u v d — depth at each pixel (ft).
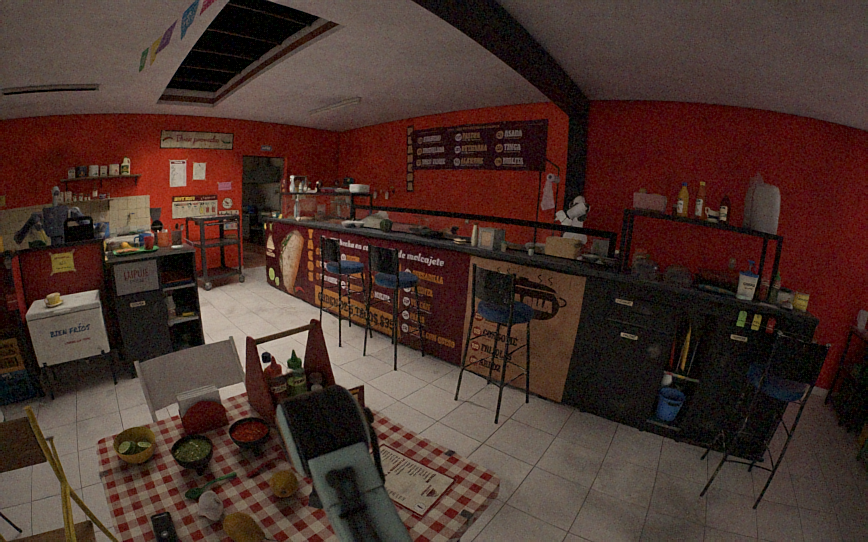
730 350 5.017
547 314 7.508
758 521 3.151
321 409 0.781
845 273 5.539
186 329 8.872
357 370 8.882
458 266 8.881
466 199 15.808
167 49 6.662
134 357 6.684
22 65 4.023
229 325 10.908
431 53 8.751
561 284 7.208
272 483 2.031
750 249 8.028
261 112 15.597
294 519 1.904
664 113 9.330
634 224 10.831
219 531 1.645
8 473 2.474
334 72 10.435
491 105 13.915
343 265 10.123
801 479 3.571
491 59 8.828
